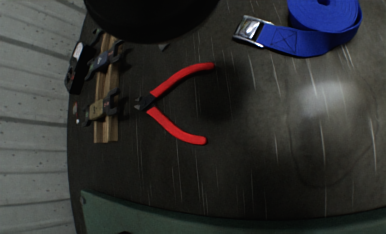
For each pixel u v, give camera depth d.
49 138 0.398
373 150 0.099
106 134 0.253
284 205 0.134
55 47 0.433
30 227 0.274
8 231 0.215
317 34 0.116
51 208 0.351
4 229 0.207
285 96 0.147
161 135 0.218
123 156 0.256
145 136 0.234
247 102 0.166
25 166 0.316
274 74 0.154
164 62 0.232
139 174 0.233
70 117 0.412
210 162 0.179
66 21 0.464
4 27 0.269
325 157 0.122
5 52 0.283
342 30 0.103
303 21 0.120
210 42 0.197
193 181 0.187
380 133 0.096
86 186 0.325
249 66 0.169
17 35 0.312
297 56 0.144
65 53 0.453
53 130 0.413
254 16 0.170
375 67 0.102
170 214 0.179
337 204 0.109
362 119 0.107
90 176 0.315
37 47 0.367
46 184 0.359
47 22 0.401
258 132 0.157
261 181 0.149
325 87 0.128
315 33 0.117
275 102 0.152
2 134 0.273
